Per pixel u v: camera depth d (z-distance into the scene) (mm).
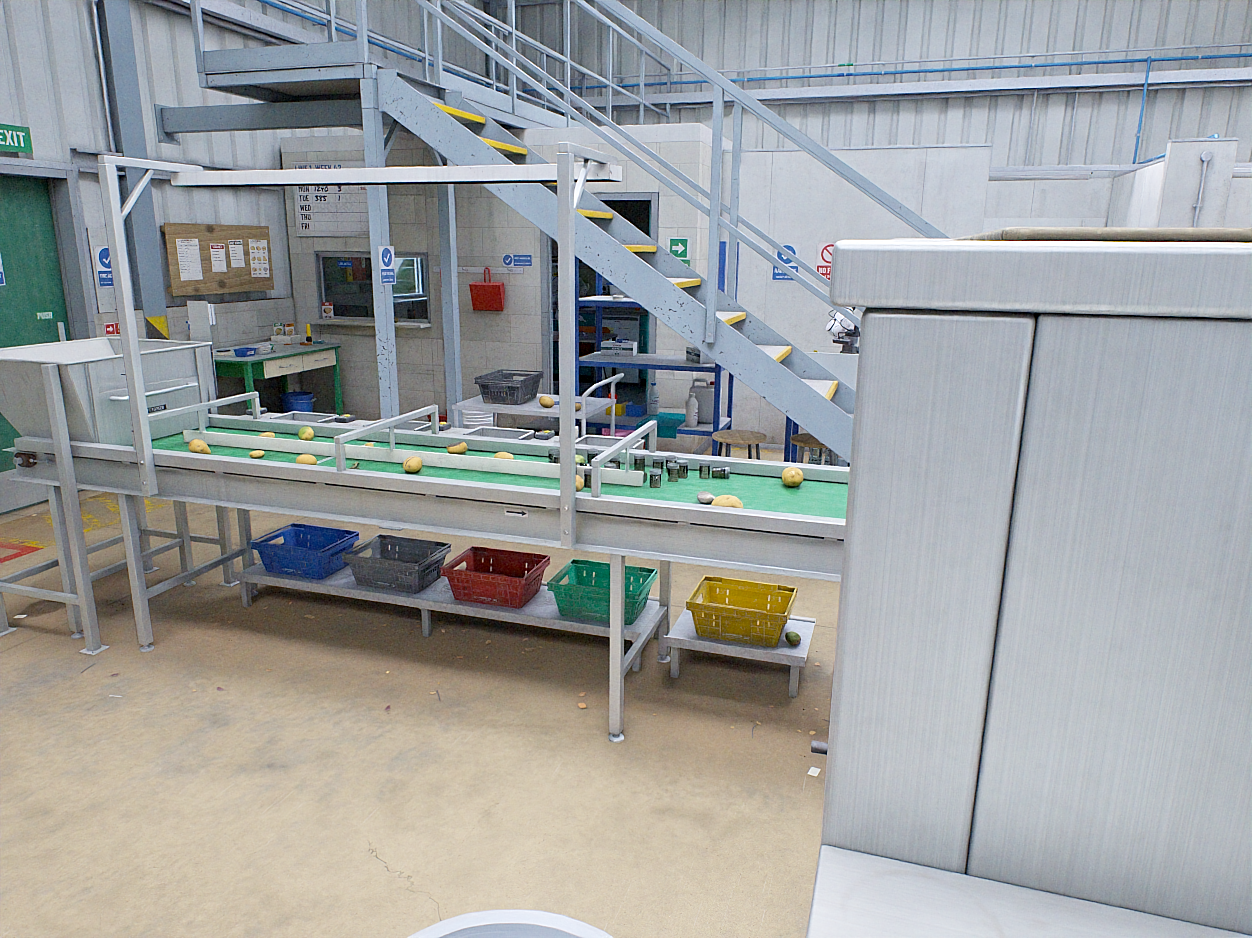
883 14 9350
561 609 3606
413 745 2954
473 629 3847
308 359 6839
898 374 319
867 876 355
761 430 7320
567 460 2722
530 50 10625
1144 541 307
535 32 10554
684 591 4293
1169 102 8737
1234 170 7815
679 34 10069
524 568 3896
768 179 6826
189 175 3303
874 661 348
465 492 2915
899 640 343
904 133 9554
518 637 3773
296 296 7509
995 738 340
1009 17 8992
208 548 4830
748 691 3332
